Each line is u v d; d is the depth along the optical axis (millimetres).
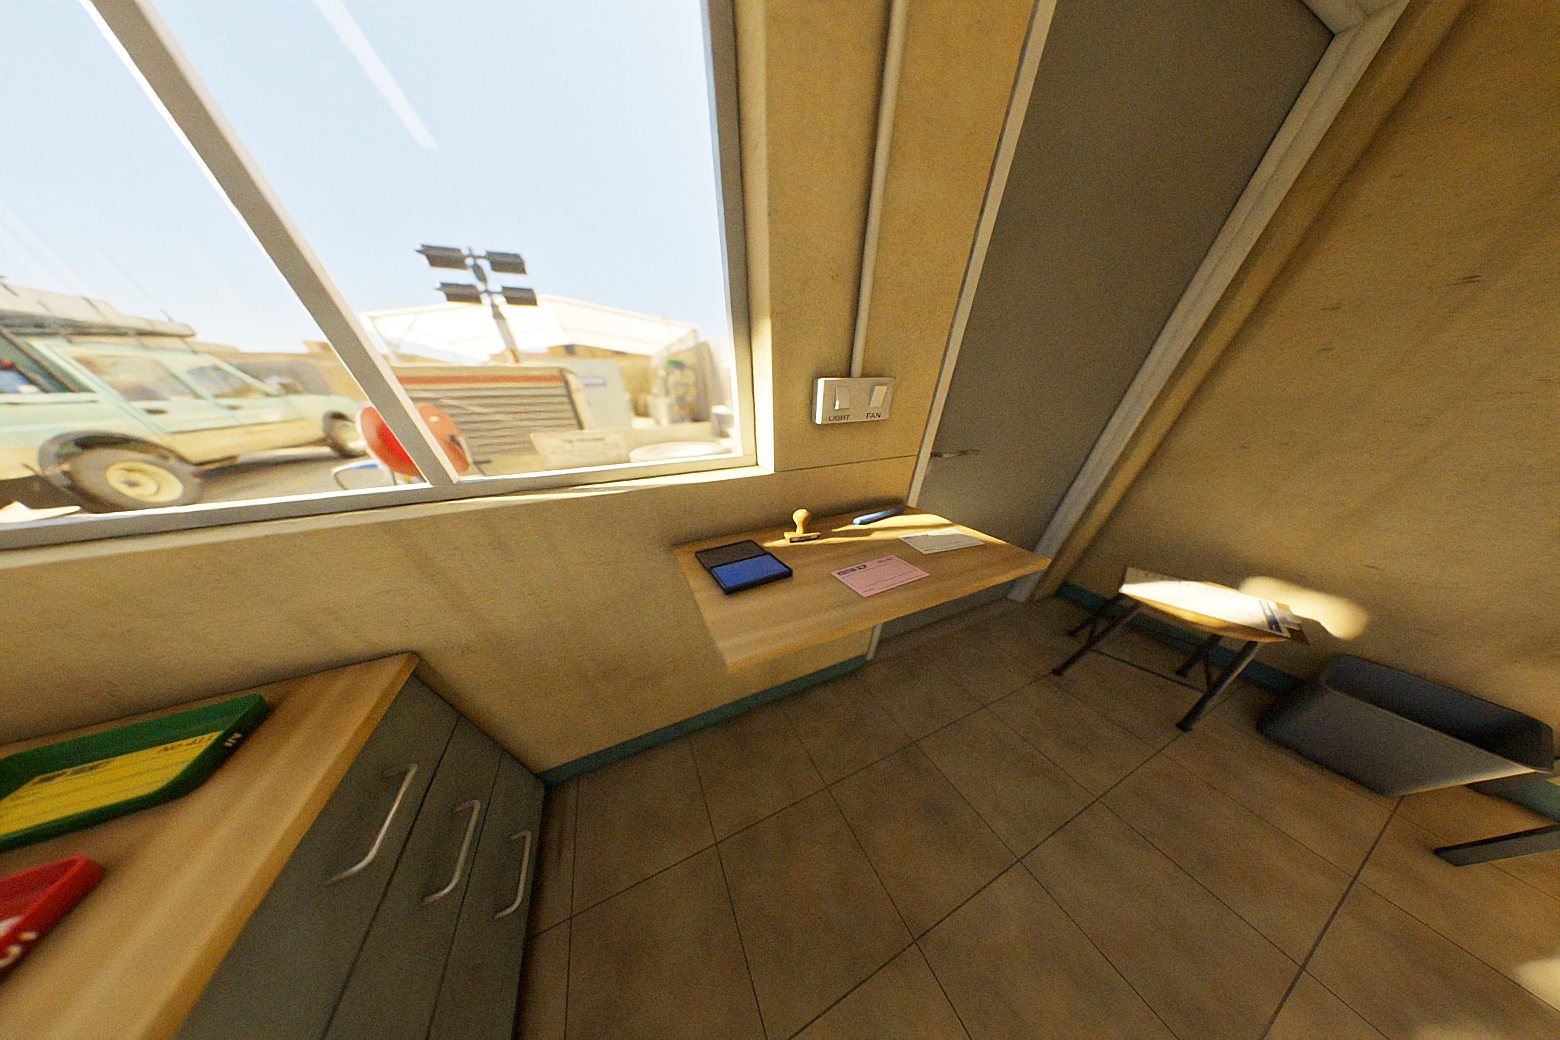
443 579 495
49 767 371
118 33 255
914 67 386
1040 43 435
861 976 593
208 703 447
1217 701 1076
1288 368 916
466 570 500
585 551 558
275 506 433
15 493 2427
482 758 647
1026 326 759
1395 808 804
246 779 358
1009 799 837
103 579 360
